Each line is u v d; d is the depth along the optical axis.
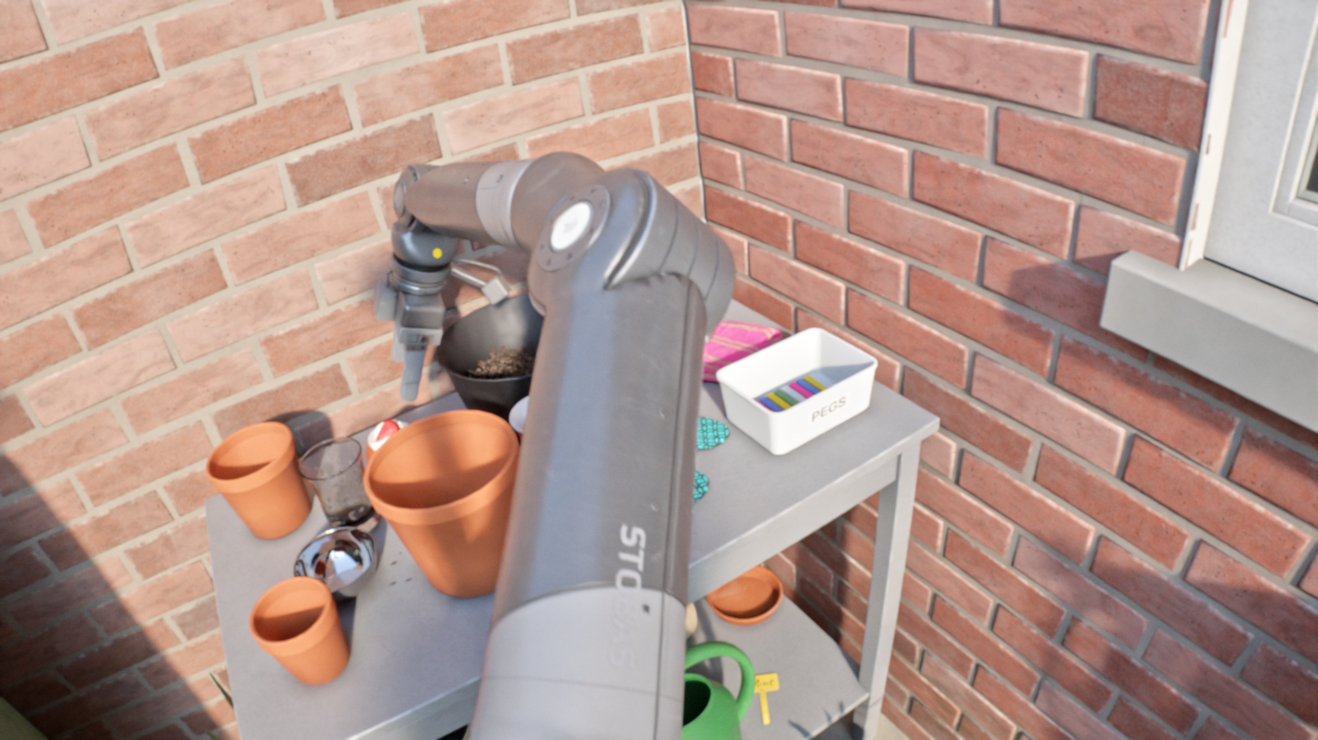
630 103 1.116
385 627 0.738
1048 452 0.825
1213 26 0.479
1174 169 0.563
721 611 1.442
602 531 0.330
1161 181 0.579
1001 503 0.922
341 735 0.627
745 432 0.941
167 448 0.938
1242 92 0.517
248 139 0.841
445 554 0.709
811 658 1.330
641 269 0.401
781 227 1.113
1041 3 0.606
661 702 0.309
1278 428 0.553
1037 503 0.865
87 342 0.818
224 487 0.797
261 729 0.632
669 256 0.410
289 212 0.914
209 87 0.785
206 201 0.843
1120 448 0.729
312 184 0.913
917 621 1.190
